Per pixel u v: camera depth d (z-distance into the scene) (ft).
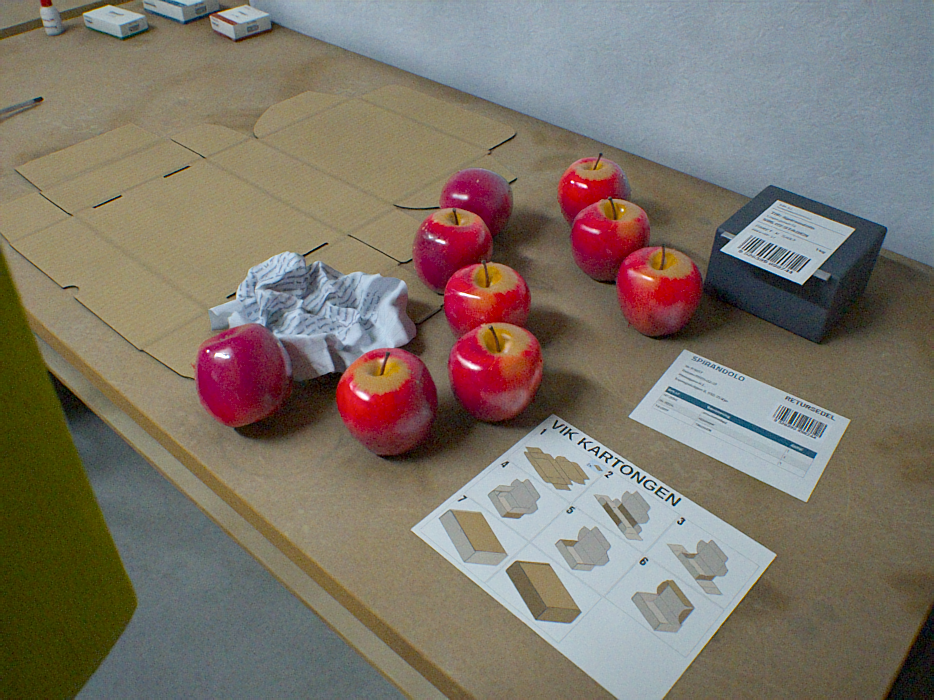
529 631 1.720
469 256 2.456
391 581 1.814
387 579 1.817
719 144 3.035
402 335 2.342
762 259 2.315
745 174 3.023
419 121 3.529
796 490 1.998
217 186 3.116
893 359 2.364
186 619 5.015
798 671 1.646
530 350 2.064
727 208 2.997
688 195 3.068
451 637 1.710
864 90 2.588
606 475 2.039
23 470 0.852
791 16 2.627
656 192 3.085
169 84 3.875
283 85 3.852
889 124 2.587
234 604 5.095
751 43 2.762
